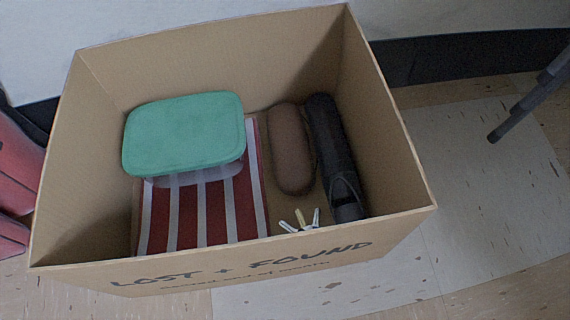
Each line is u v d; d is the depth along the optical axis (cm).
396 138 30.6
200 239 41.6
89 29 36.9
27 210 42.1
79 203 33.3
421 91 56.4
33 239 24.7
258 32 40.2
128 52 38.8
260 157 48.6
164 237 42.1
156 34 37.4
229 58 43.2
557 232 42.2
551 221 43.1
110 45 37.2
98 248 35.4
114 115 45.7
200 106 43.1
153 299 40.5
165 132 41.2
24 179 39.1
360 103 40.5
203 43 40.1
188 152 39.6
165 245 41.1
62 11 33.7
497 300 38.3
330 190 42.3
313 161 46.4
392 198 34.4
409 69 54.4
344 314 39.0
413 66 53.2
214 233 42.2
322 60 46.5
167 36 38.0
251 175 46.4
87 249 33.1
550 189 45.8
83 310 39.6
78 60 36.9
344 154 44.7
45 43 36.8
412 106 54.7
